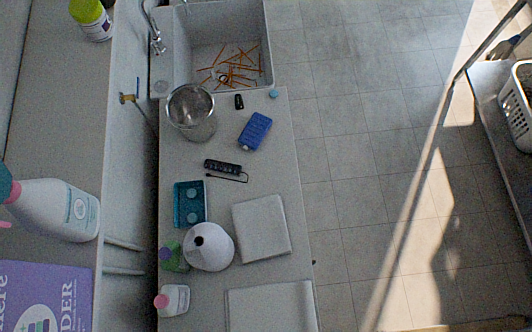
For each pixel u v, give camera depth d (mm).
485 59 2703
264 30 1875
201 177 1425
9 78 726
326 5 2910
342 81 2641
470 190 2325
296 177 1421
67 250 617
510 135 2250
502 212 2270
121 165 1250
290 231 1343
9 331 400
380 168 2387
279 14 2880
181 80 1780
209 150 1467
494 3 2904
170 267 1120
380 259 2170
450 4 2905
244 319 1227
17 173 670
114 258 1117
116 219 1162
